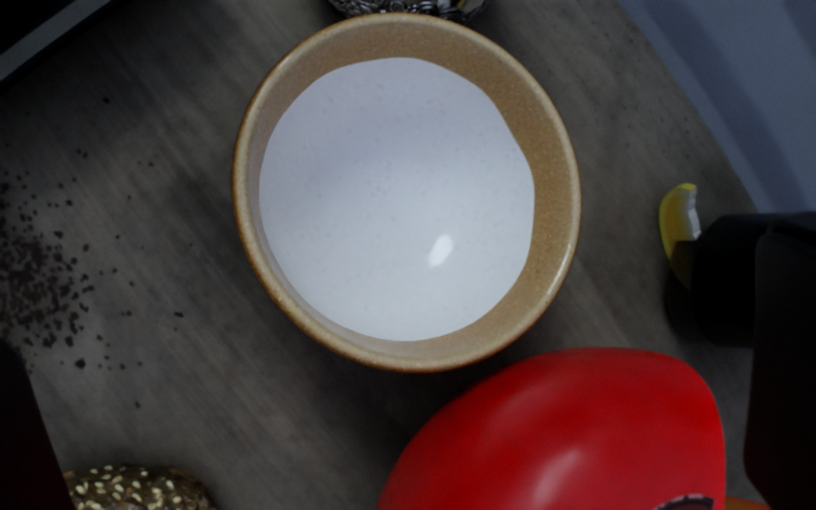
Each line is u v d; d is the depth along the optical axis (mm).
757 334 58
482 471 168
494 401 193
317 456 255
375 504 255
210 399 253
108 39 272
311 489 252
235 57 279
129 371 249
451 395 269
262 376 258
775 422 53
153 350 253
